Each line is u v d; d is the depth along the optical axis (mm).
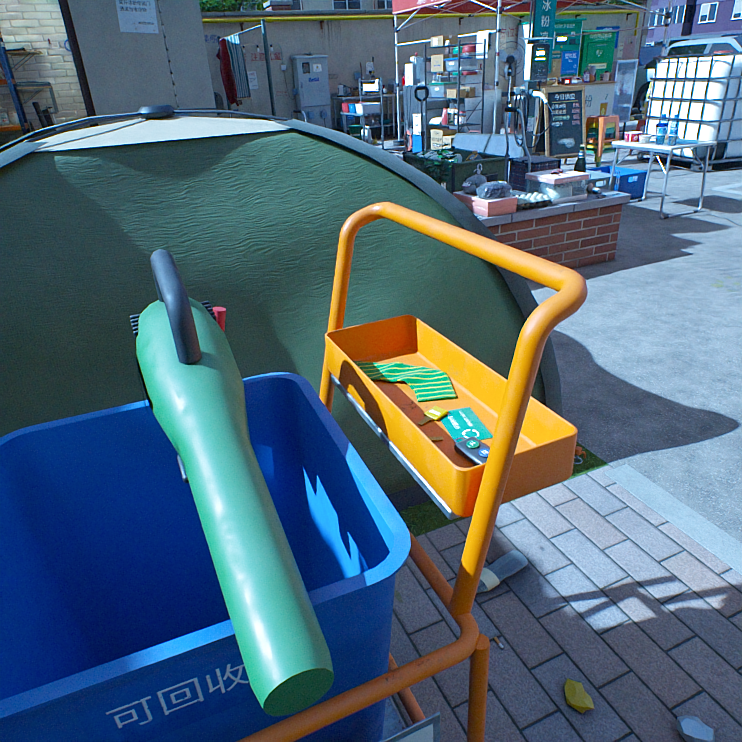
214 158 1517
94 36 3288
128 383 1412
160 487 984
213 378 717
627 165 7210
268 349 1550
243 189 1532
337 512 853
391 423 783
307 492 1029
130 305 1407
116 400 1398
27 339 1303
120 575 1013
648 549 1583
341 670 653
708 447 1977
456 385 932
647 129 7248
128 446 938
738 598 1426
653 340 2742
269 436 1028
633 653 1309
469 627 661
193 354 721
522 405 577
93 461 925
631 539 1619
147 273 1426
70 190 1379
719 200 5254
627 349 2672
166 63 3483
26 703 485
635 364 2538
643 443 2017
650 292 3301
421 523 1719
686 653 1302
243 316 1524
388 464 1685
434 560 1587
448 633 1380
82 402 1364
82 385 1364
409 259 1623
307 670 448
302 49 10767
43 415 1323
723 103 6206
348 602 601
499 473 606
